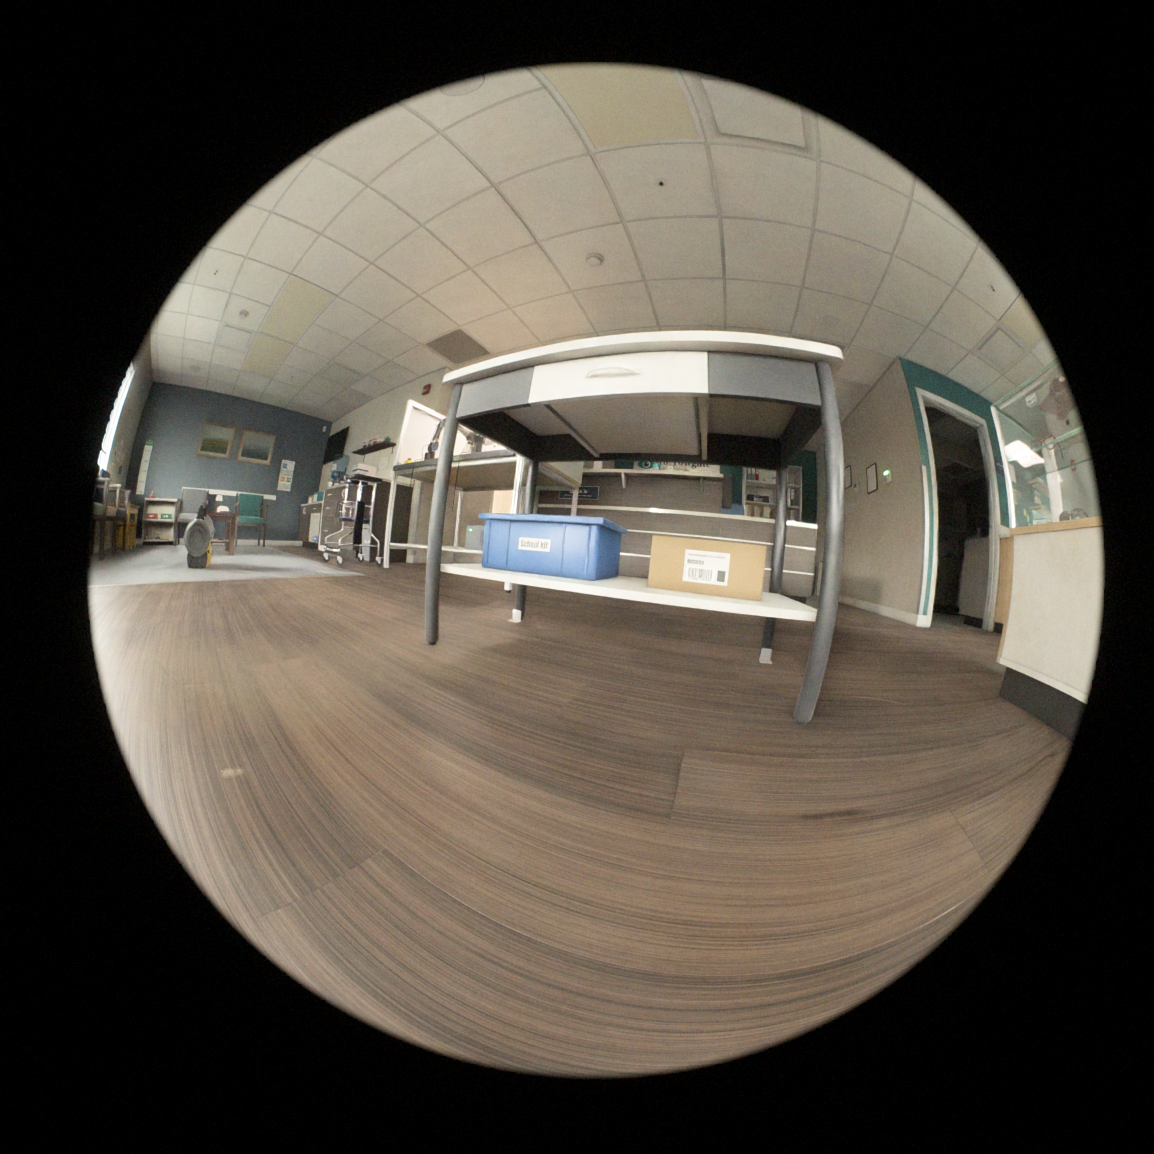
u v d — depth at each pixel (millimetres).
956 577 2834
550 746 414
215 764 110
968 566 1624
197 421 1409
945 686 497
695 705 584
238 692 261
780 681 711
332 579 1474
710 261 1355
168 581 454
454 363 3023
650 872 197
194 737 108
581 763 380
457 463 1993
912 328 1026
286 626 613
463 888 153
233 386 1753
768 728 476
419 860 168
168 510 1228
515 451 1041
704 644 1074
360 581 1565
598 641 1021
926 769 229
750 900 144
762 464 898
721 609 560
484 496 4240
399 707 432
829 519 458
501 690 580
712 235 1102
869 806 217
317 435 3927
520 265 1555
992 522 1187
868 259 702
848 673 737
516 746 401
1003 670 428
